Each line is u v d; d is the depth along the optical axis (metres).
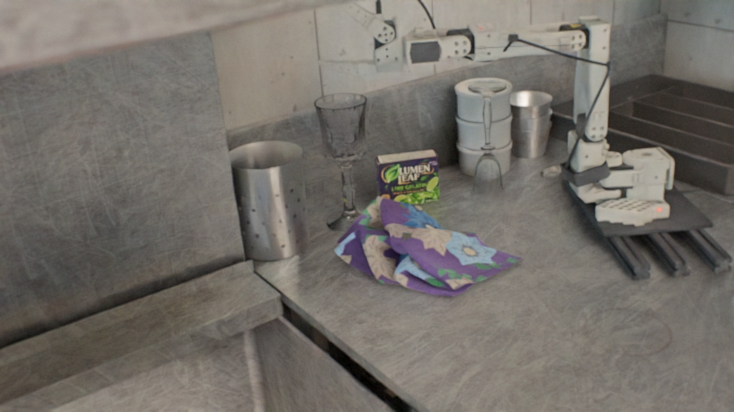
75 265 0.920
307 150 1.147
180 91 0.928
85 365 0.876
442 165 1.302
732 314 0.880
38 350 0.905
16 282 0.888
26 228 0.876
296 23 1.108
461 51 0.948
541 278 0.974
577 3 1.405
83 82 0.864
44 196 0.877
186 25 0.277
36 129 0.851
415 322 0.907
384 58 0.948
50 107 0.852
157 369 1.015
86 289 0.936
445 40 0.938
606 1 1.445
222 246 1.022
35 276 0.898
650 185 1.040
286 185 1.024
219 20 0.283
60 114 0.860
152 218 0.956
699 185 1.169
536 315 0.904
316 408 0.974
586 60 0.933
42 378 0.861
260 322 0.978
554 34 0.947
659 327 0.867
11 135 0.839
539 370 0.814
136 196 0.936
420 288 0.960
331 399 0.928
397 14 1.198
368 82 1.206
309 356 0.945
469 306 0.929
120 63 0.880
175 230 0.978
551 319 0.894
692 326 0.865
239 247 1.036
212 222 1.003
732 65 1.445
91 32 0.260
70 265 0.917
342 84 1.181
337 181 1.193
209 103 0.953
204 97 0.947
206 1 0.278
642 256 0.965
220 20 0.283
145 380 1.010
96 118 0.883
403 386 0.806
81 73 0.860
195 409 1.067
